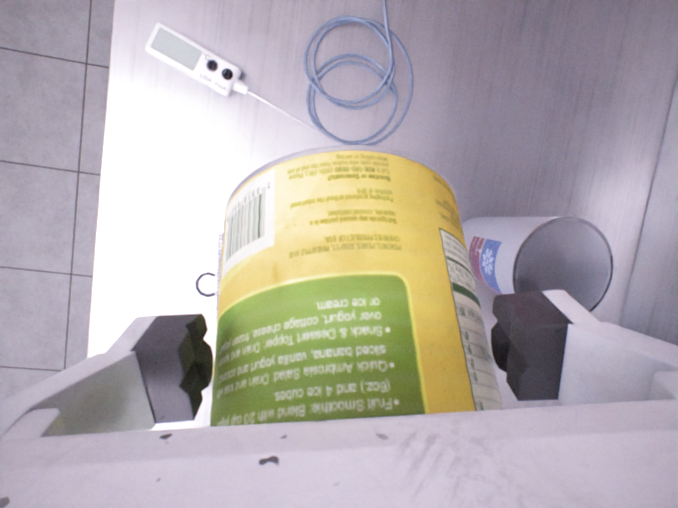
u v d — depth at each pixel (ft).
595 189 1.646
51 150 4.005
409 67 1.467
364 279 0.311
